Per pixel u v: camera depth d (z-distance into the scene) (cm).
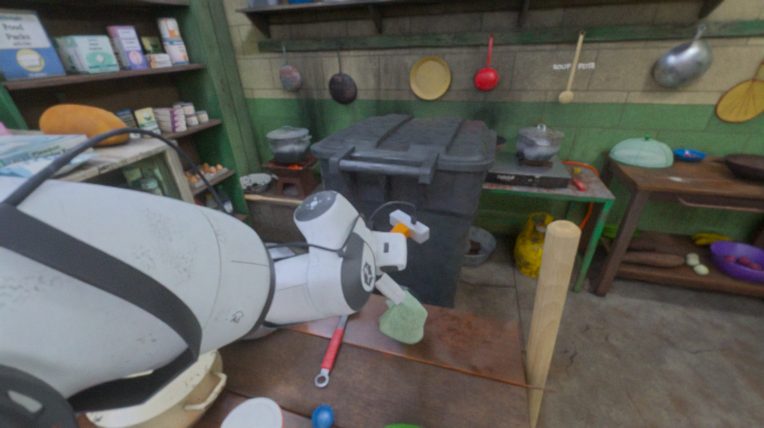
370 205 114.4
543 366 66.4
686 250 198.0
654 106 189.3
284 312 41.8
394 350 75.1
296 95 254.2
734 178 161.4
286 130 232.1
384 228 116.8
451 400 64.3
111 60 144.3
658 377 150.6
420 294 126.3
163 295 15.2
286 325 43.0
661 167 175.9
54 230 12.4
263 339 79.3
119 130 21.1
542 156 182.3
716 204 155.6
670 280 180.2
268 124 275.6
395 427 58.5
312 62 237.5
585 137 208.0
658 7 168.5
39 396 10.2
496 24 193.0
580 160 215.6
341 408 63.7
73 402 16.4
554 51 190.9
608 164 201.8
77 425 11.3
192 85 199.0
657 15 170.1
